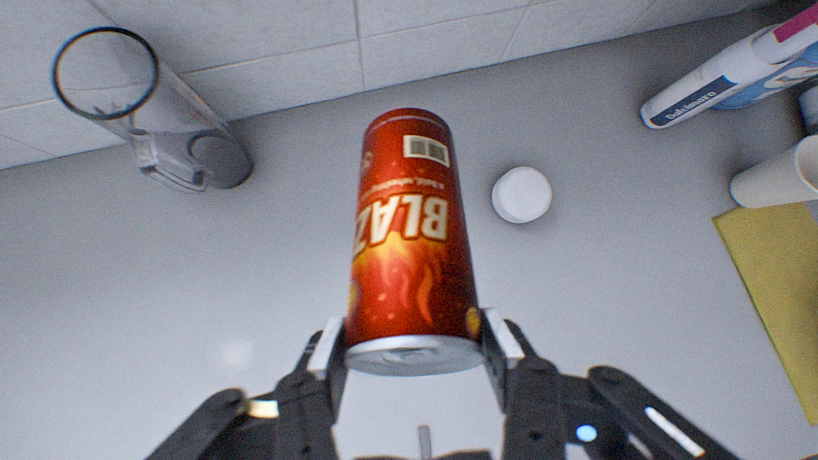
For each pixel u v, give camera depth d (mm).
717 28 521
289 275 425
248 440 90
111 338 400
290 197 438
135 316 405
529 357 102
